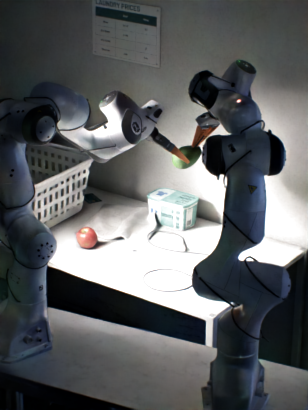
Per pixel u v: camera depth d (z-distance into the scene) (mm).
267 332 3972
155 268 3602
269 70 3629
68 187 4233
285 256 3695
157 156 4015
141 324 4323
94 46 4023
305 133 3623
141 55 3911
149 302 4262
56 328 3337
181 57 3818
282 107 3644
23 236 3059
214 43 3721
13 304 3190
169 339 3284
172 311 4207
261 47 3619
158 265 3622
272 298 2846
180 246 3758
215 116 3058
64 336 3293
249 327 2887
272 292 2834
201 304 3379
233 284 2843
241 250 2831
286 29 3545
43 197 3774
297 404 2973
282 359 3970
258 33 3610
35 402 4108
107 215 3959
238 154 2856
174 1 3762
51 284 4551
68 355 3194
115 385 3050
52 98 3045
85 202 4100
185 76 3833
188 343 3263
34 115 2955
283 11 3531
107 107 3313
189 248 3744
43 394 3070
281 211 3774
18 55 4260
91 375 3096
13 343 3157
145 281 3516
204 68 3776
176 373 3110
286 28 3544
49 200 3813
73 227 3892
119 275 3553
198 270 2871
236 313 2916
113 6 3916
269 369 3135
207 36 3729
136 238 3800
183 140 3924
